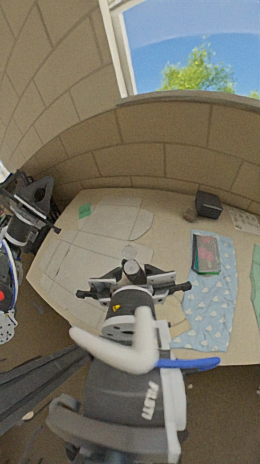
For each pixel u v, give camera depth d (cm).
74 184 76.5
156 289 13.2
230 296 19.5
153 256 36.1
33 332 69.9
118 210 51.9
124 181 62.2
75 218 56.5
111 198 58.9
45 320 82.2
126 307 8.4
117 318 7.2
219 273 25.6
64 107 23.0
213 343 13.0
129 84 16.2
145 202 52.0
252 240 25.9
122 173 57.5
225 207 40.0
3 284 10.0
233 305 17.3
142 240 40.5
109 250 40.6
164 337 5.3
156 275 14.0
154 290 13.2
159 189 58.5
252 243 25.2
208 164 32.2
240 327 12.0
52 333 71.8
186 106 15.8
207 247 30.7
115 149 44.5
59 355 9.8
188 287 12.0
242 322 12.6
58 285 35.6
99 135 38.1
